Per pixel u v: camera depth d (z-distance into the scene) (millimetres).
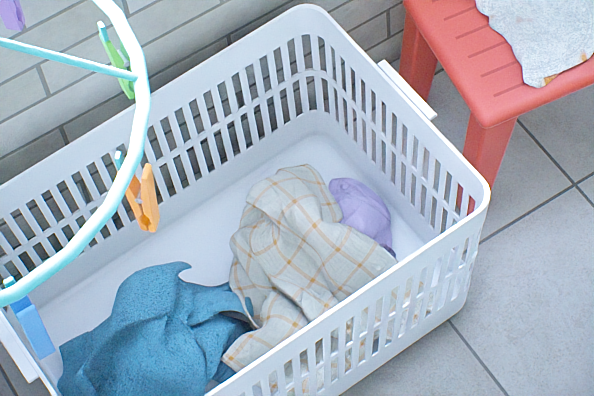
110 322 1797
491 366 1852
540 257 1929
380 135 1880
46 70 1701
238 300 1856
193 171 2031
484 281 1916
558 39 1832
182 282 1883
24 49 841
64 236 1865
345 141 1999
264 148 2002
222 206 2000
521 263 1926
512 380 1839
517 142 2027
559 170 1998
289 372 1851
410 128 1780
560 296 1897
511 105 1791
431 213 1977
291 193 1855
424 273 1921
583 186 1982
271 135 1991
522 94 1797
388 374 1856
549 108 2053
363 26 2005
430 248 1649
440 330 1883
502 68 1820
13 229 1795
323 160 2026
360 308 1653
